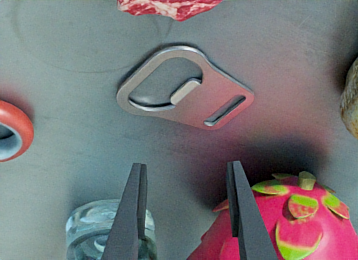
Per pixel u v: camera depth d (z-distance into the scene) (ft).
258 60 0.990
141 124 1.083
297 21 0.934
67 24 0.899
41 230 1.316
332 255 1.100
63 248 1.380
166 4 0.843
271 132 1.132
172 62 0.977
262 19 0.925
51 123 1.060
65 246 1.374
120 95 1.004
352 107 0.996
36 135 1.080
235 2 0.896
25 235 1.326
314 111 1.098
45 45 0.926
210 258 1.164
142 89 1.017
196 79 1.004
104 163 1.158
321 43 0.973
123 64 0.970
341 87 1.056
